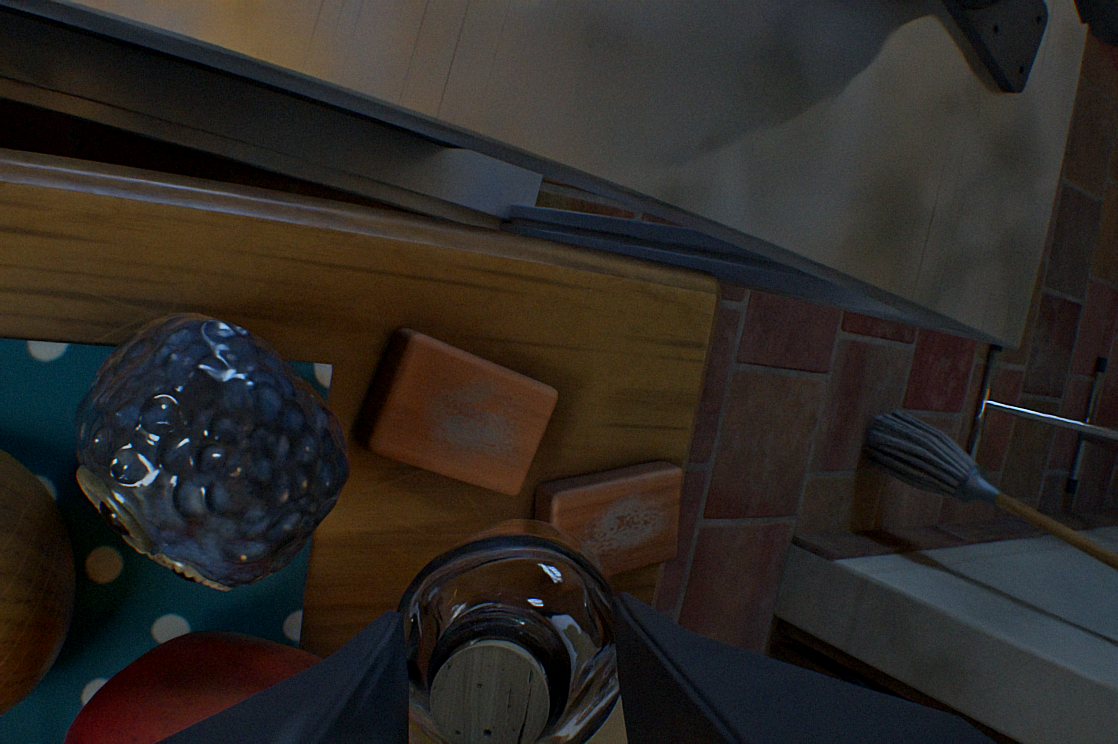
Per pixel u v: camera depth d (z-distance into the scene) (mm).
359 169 967
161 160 989
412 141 993
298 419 254
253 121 893
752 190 438
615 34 377
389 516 367
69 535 291
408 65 330
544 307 387
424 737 267
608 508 407
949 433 1991
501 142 359
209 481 238
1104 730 1217
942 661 1457
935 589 1572
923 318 623
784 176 448
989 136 545
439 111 341
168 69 835
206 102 863
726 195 429
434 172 1016
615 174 392
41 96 784
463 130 349
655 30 387
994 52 515
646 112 394
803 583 1710
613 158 389
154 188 293
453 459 358
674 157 407
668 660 111
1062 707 1277
